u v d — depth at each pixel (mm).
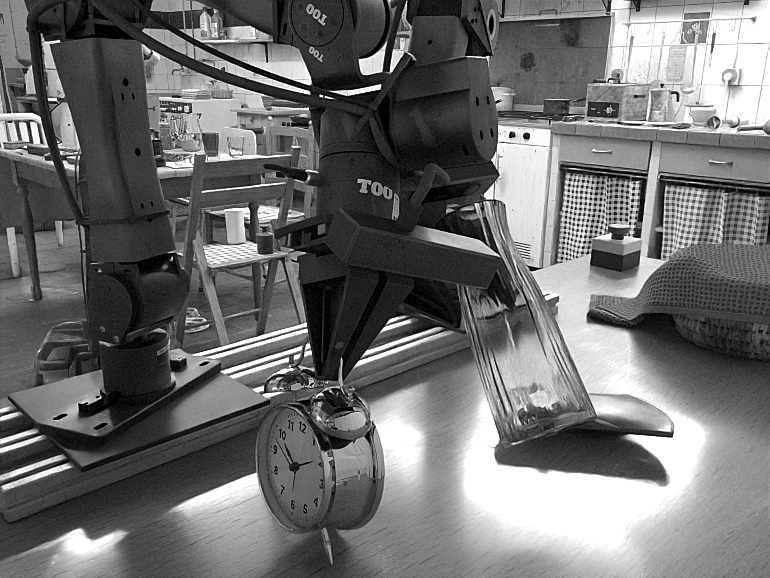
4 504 587
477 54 903
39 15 549
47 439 661
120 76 622
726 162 3269
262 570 536
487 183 678
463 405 802
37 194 3620
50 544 564
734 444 729
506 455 700
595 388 851
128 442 643
